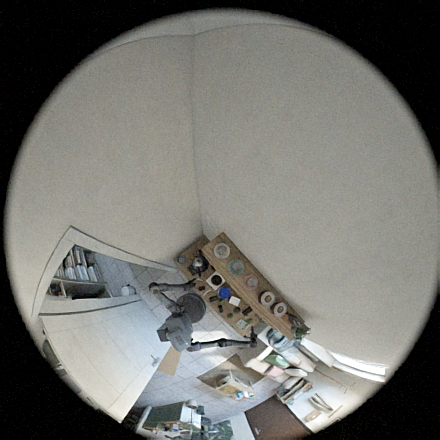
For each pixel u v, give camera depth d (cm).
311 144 16.7
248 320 124.8
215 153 41.1
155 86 16.6
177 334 72.4
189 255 149.3
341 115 8.5
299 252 38.8
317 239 29.3
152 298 195.0
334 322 39.0
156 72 12.3
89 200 28.1
